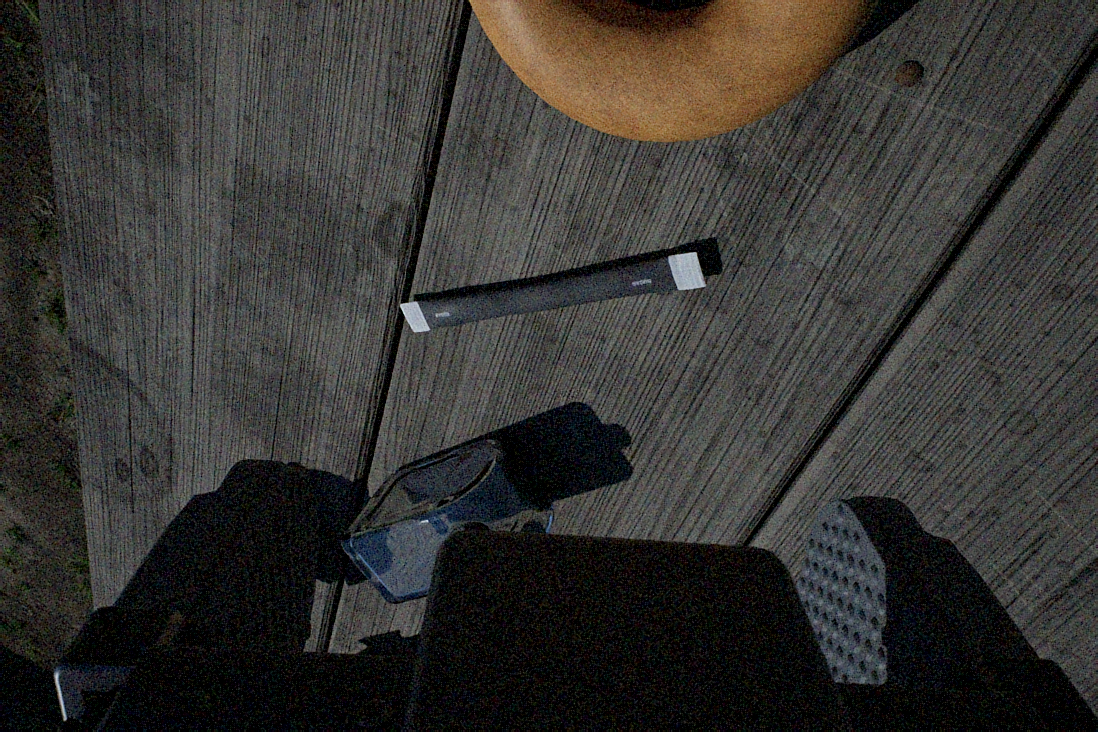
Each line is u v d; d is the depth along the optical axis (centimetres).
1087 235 23.1
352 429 37.3
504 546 7.8
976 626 11.8
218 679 9.2
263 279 34.2
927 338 26.2
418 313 31.9
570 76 21.9
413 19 26.2
